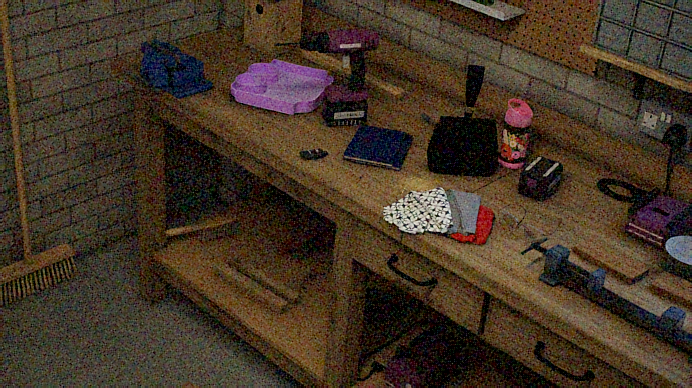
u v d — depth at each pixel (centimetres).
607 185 259.8
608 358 203.4
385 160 258.4
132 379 313.8
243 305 315.3
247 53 317.5
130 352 324.8
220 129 275.4
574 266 215.8
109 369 317.1
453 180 256.2
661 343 204.0
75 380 311.6
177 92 286.0
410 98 297.2
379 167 259.4
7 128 325.0
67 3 322.2
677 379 194.6
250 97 282.9
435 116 287.8
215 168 402.4
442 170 257.8
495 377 288.5
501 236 234.8
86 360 319.9
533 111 279.0
